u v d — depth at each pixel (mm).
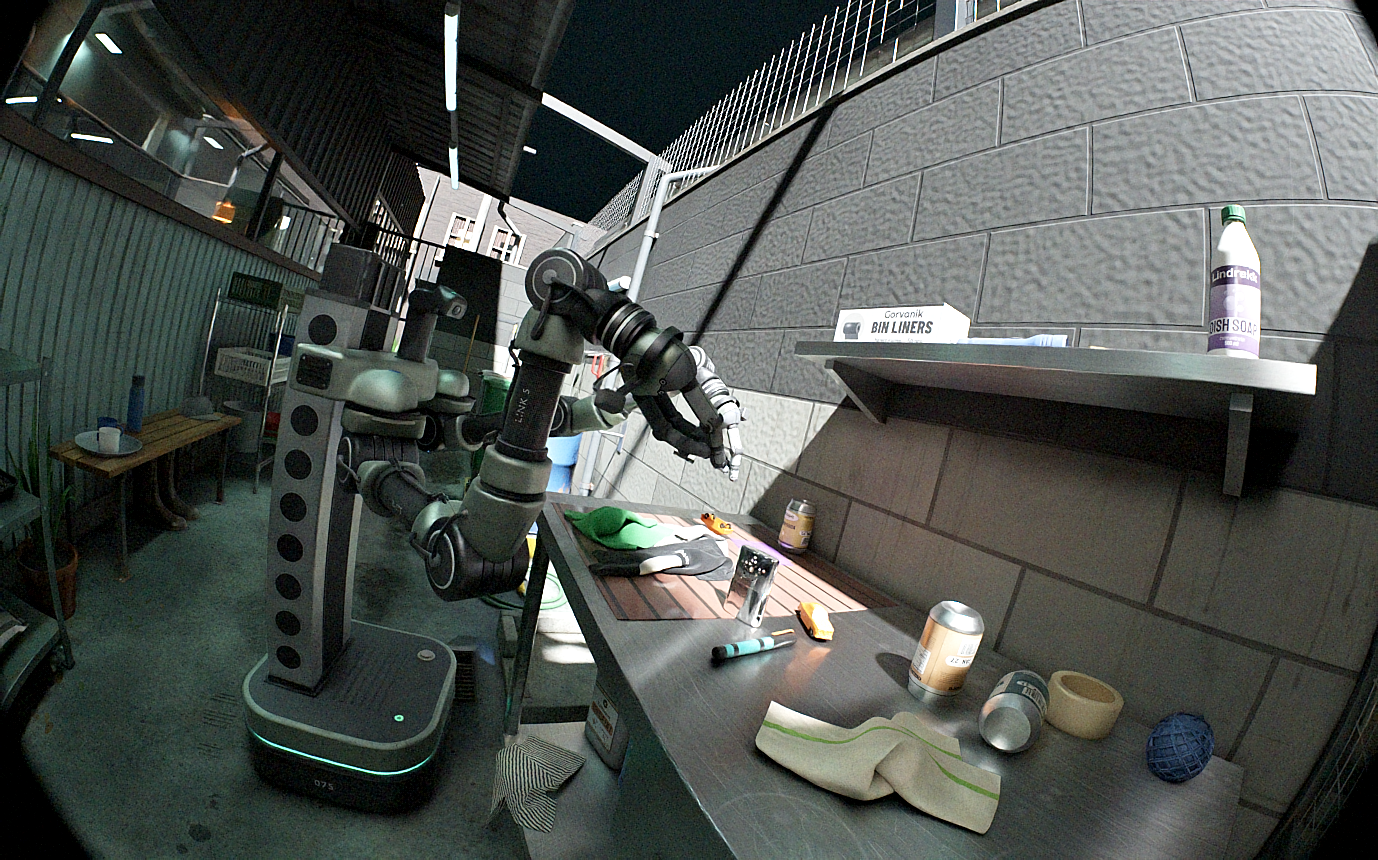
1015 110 785
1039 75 736
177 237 1429
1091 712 390
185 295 1624
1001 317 770
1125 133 583
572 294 453
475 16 2217
